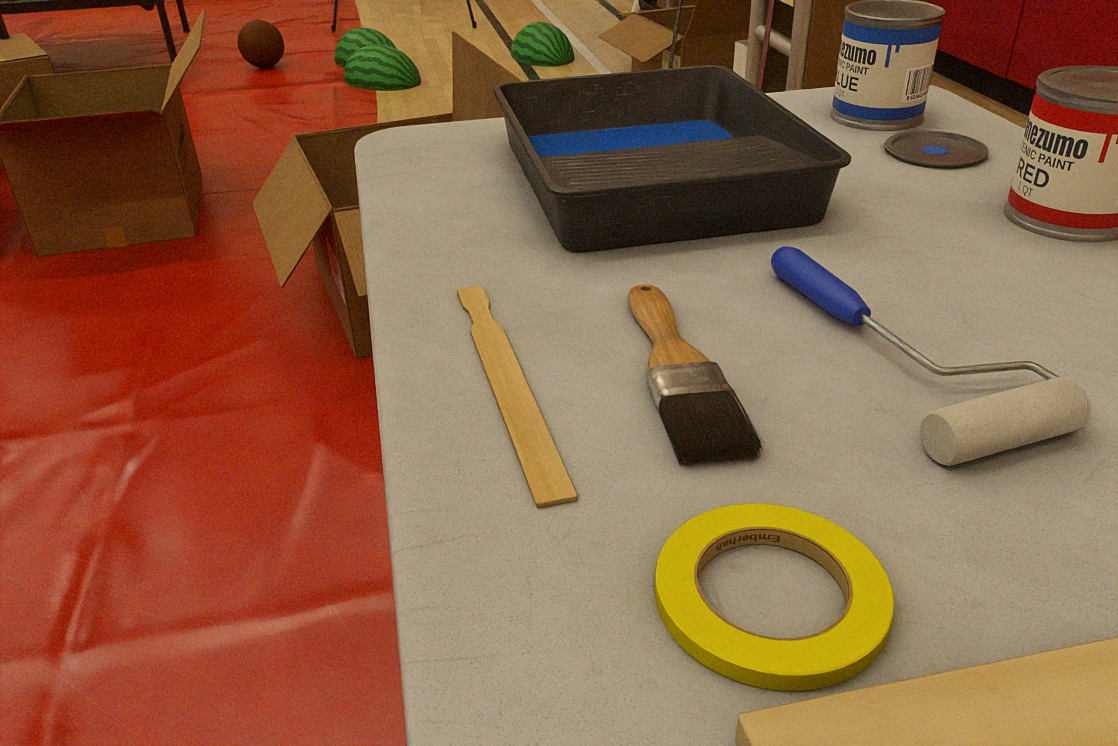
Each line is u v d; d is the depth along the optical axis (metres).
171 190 2.573
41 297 2.363
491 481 0.561
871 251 0.814
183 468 1.764
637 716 0.420
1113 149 0.775
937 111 1.133
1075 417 0.568
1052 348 0.674
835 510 0.533
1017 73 3.335
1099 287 0.749
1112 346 0.674
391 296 0.764
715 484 0.554
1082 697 0.402
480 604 0.479
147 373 2.050
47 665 1.380
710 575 0.492
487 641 0.458
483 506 0.542
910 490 0.546
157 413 1.920
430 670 0.444
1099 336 0.686
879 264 0.793
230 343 2.151
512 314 0.734
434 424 0.612
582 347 0.690
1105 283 0.755
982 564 0.495
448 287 0.776
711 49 3.503
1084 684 0.408
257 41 4.051
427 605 0.479
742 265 0.797
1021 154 0.840
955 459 0.549
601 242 0.821
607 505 0.541
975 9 3.513
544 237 0.855
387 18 4.986
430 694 0.433
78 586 1.513
